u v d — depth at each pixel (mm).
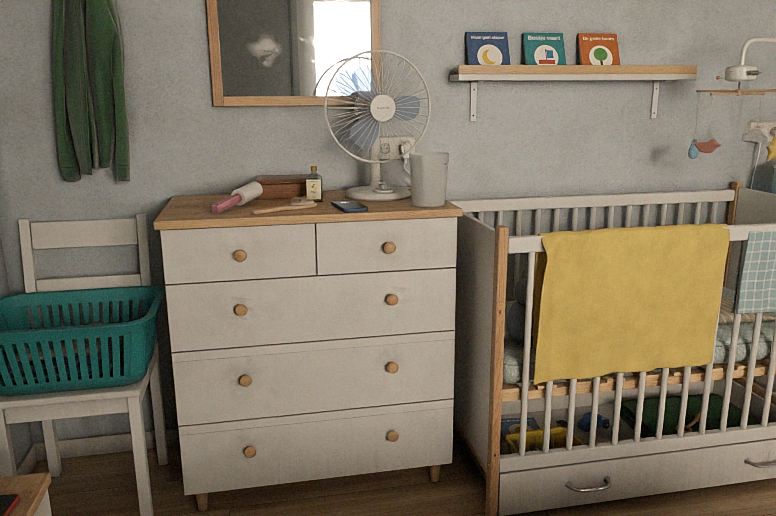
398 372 1998
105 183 2147
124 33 2054
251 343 1882
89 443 2333
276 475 1997
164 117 2136
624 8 2362
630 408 2451
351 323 1929
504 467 1919
